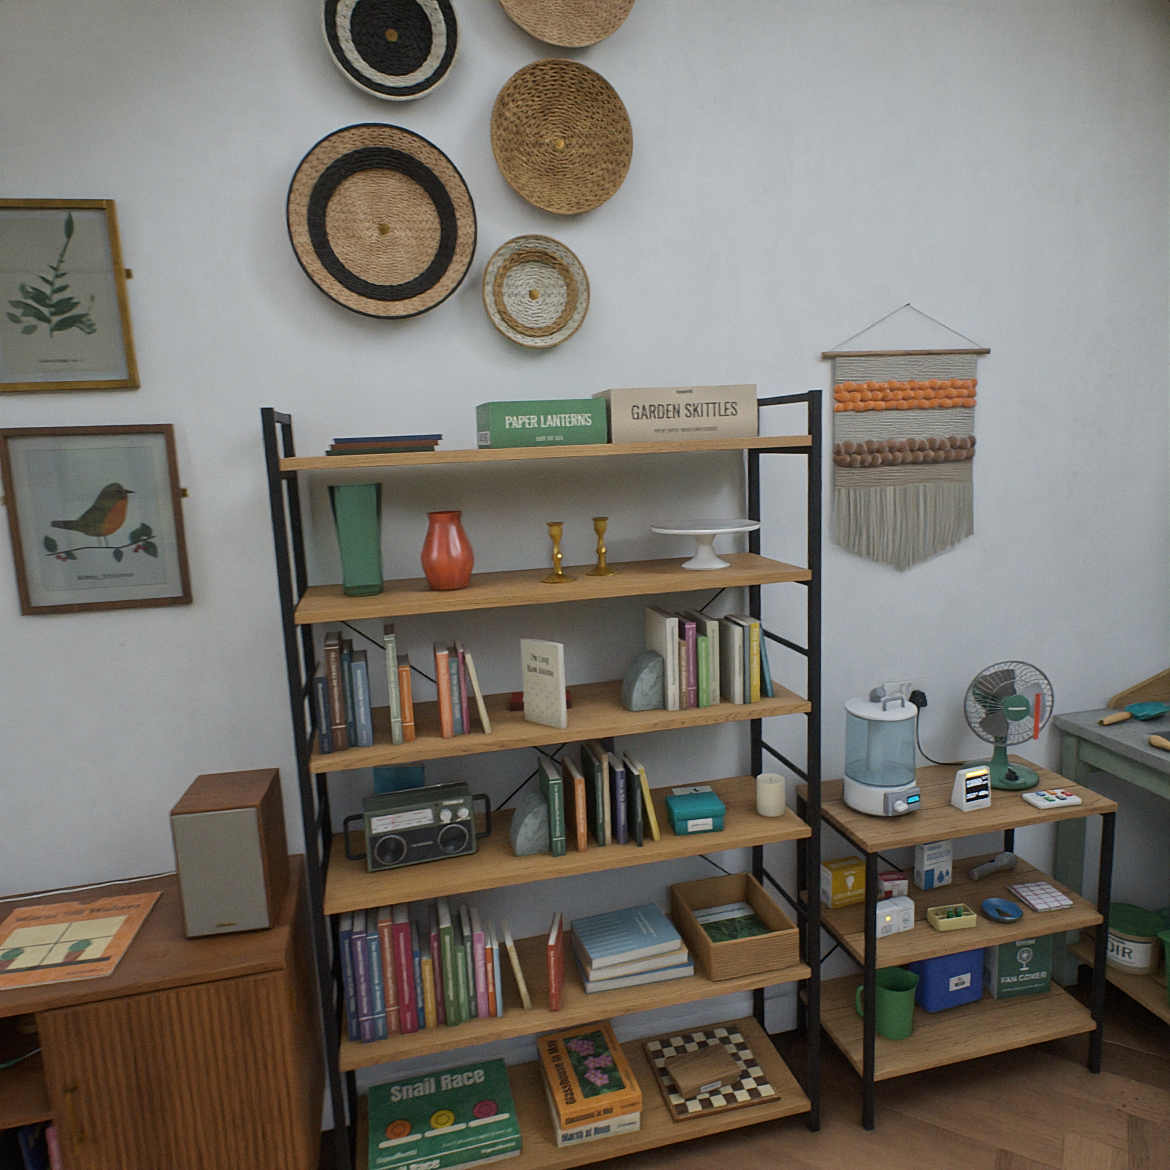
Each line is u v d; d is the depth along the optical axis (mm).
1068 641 2610
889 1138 2164
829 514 2356
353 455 1680
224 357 1940
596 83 1997
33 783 1981
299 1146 1755
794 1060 2446
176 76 1835
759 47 2118
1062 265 2410
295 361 1976
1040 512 2516
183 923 1772
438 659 1834
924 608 2473
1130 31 2350
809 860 2079
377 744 1844
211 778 1901
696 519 2185
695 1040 2397
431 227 1995
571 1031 2332
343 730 1807
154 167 1851
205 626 2018
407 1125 2082
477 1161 2027
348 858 1930
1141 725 2500
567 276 2062
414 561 2109
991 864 2497
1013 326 2402
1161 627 2686
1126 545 2607
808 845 2078
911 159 2256
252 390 1964
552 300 2087
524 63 1996
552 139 2030
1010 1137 2151
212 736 2059
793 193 2195
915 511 2418
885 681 2479
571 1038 2305
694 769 2377
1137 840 2795
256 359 1956
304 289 1958
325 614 1712
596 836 2019
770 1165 2099
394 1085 2215
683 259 2154
